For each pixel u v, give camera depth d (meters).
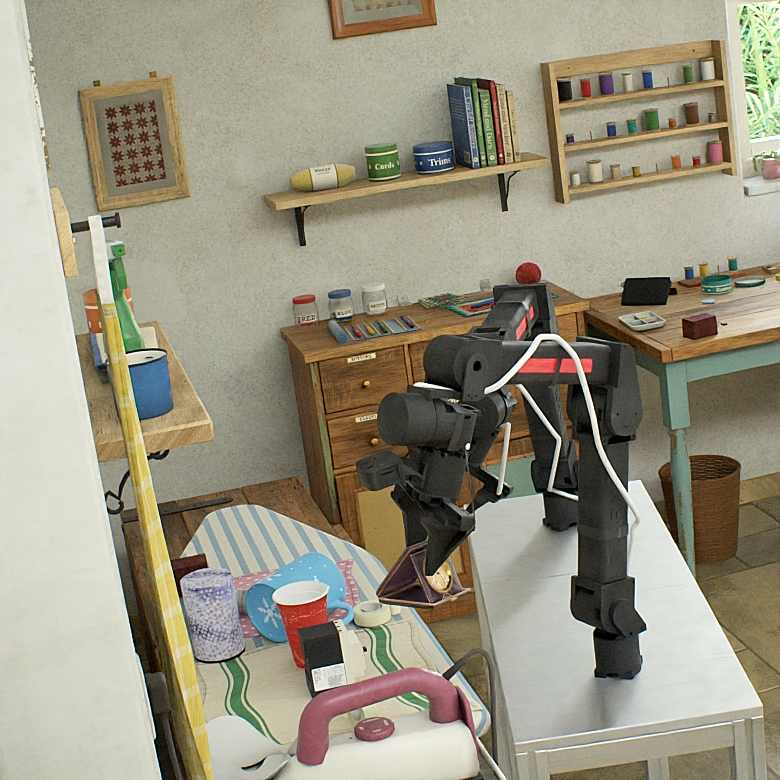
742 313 4.374
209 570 2.329
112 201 4.364
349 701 1.882
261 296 4.542
